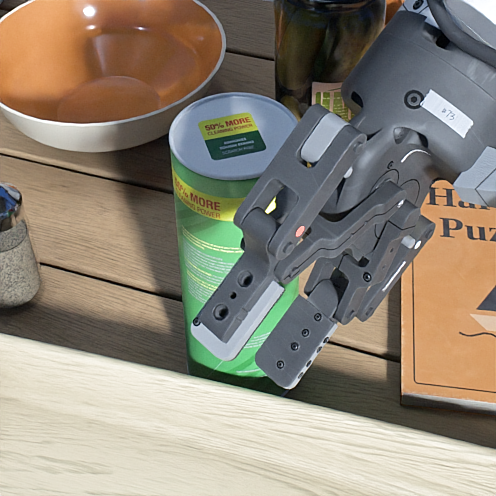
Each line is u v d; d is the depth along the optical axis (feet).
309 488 1.785
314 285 1.592
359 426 1.742
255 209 1.334
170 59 2.752
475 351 1.984
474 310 2.064
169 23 2.781
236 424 1.828
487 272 2.143
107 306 2.152
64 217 2.371
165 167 2.499
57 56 2.772
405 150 1.442
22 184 2.469
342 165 1.314
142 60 2.784
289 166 1.327
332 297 1.577
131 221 2.352
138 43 2.808
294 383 1.551
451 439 1.713
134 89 2.729
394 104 1.413
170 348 2.059
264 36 2.947
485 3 1.280
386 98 1.421
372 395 1.956
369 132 1.410
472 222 2.261
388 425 1.736
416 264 2.166
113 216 2.368
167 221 2.348
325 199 1.325
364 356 2.028
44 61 2.749
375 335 2.069
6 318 2.137
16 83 2.657
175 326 2.103
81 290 2.190
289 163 1.329
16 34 2.708
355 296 1.556
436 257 2.181
